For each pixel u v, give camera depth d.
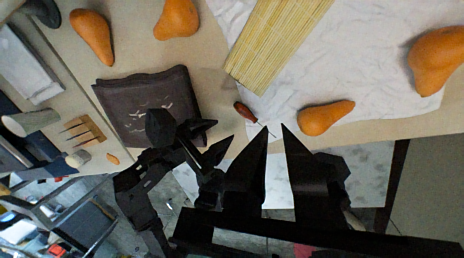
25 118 0.482
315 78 0.320
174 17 0.264
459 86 0.276
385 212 1.314
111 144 0.585
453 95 0.284
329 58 0.298
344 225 0.377
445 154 0.794
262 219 0.095
